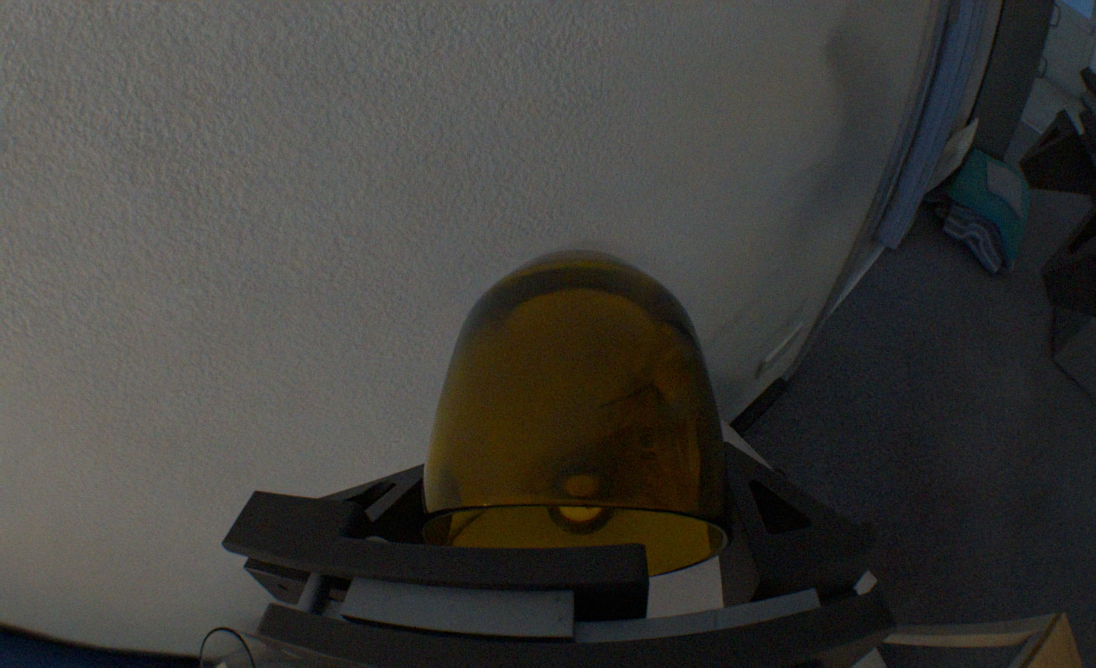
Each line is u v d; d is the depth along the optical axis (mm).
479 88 154
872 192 631
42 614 136
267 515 75
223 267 137
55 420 111
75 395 115
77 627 170
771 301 581
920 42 395
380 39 122
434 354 237
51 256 87
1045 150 102
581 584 58
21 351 89
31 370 95
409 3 118
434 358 239
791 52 246
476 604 58
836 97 328
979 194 1186
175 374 146
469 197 186
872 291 1355
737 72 229
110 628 199
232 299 146
